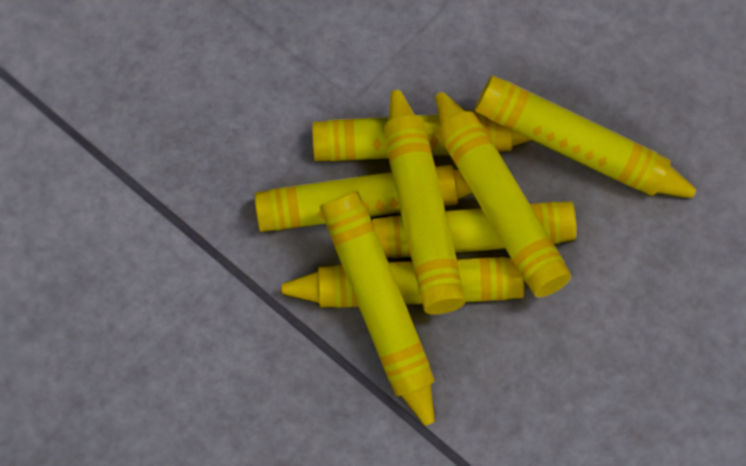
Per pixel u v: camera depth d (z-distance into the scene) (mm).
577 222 781
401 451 747
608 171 774
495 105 767
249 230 783
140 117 803
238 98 805
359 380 758
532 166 791
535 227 746
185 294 773
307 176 791
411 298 758
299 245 780
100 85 809
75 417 755
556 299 769
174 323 768
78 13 822
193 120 802
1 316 771
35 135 801
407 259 777
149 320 769
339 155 783
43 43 817
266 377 759
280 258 778
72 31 819
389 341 741
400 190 757
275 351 763
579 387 755
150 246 781
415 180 754
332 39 815
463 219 765
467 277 756
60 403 757
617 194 786
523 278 773
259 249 780
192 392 758
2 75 811
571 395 754
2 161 796
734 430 748
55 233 784
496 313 767
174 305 771
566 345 762
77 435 752
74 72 811
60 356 764
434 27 816
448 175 773
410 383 741
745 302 767
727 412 750
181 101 805
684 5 818
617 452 745
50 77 811
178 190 790
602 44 811
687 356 759
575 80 805
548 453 746
